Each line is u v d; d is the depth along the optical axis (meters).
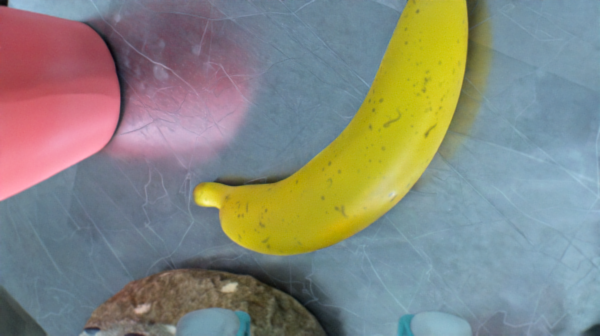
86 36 0.316
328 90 0.260
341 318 0.258
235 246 0.287
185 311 0.266
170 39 0.305
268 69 0.275
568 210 0.210
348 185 0.210
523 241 0.218
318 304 0.264
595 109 0.206
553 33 0.213
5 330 1.934
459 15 0.210
